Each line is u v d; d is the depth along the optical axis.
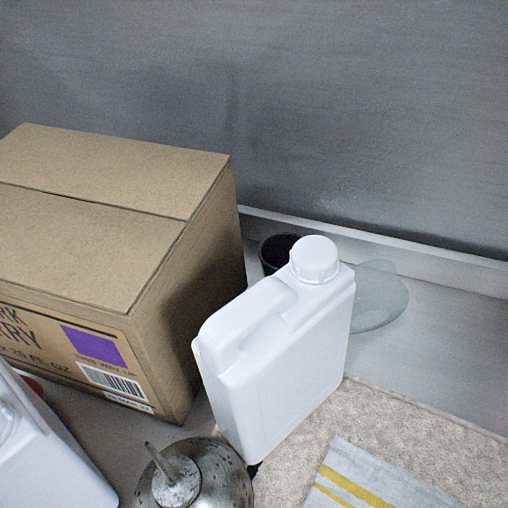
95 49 0.660
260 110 0.625
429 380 0.581
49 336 0.491
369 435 0.535
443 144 0.559
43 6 0.642
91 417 0.579
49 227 0.466
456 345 0.613
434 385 0.576
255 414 0.429
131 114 0.724
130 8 0.592
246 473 0.494
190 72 0.625
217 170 0.514
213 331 0.364
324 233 0.701
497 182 0.567
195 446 0.492
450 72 0.497
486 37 0.460
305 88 0.576
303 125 0.616
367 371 0.596
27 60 0.728
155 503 0.448
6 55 0.738
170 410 0.529
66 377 0.578
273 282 0.394
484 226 0.619
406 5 0.468
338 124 0.595
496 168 0.554
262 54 0.566
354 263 0.722
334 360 0.507
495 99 0.499
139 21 0.600
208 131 0.687
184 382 0.539
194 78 0.630
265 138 0.656
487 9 0.443
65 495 0.411
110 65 0.670
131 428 0.565
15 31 0.694
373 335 0.633
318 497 0.487
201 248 0.506
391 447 0.524
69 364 0.536
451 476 0.498
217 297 0.587
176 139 0.725
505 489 0.486
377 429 0.539
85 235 0.454
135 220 0.465
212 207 0.512
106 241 0.446
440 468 0.505
